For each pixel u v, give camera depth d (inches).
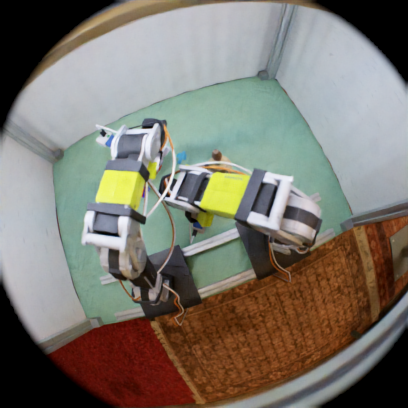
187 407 45.95
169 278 22.06
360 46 11.94
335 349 50.62
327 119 24.66
